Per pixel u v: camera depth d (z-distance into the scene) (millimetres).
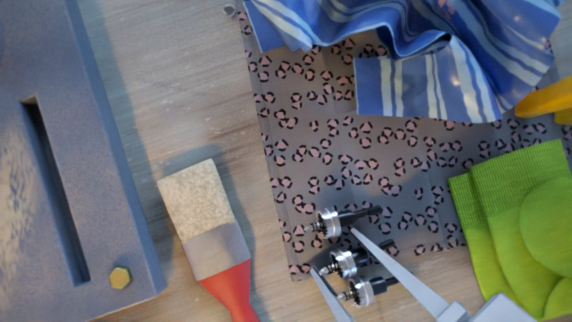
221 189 357
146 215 369
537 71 334
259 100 374
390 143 372
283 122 373
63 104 342
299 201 368
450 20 356
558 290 350
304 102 374
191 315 363
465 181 367
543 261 353
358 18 348
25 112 348
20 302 333
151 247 356
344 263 339
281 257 366
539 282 357
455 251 367
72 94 343
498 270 363
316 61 376
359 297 359
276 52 377
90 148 340
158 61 377
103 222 336
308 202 368
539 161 366
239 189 370
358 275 354
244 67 377
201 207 353
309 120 373
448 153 371
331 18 365
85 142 340
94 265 334
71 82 343
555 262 354
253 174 371
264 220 368
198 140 373
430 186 369
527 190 363
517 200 362
